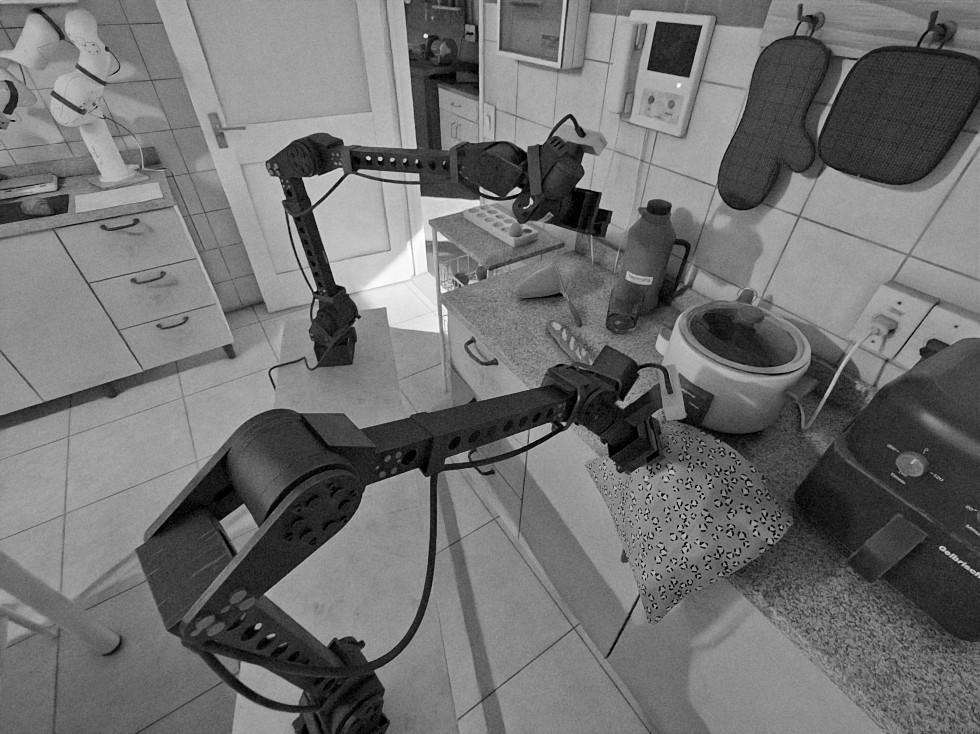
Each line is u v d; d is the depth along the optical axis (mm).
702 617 842
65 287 1823
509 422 527
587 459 985
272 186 2365
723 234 1101
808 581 704
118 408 2146
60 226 1718
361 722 532
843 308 939
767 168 910
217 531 312
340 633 739
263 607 353
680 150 1118
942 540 597
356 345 1305
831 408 986
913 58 692
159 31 1945
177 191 2286
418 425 406
